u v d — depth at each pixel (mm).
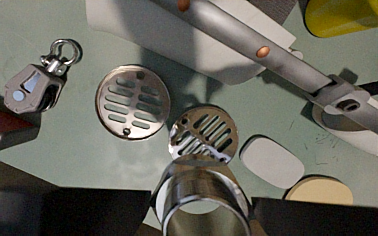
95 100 186
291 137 212
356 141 161
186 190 75
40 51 184
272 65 105
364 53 194
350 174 225
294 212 54
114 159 211
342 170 223
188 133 207
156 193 91
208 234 90
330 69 197
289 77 110
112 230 63
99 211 57
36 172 212
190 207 228
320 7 161
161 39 112
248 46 96
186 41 107
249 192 226
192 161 91
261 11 90
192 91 197
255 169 208
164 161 214
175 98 198
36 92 162
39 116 198
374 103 184
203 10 85
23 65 187
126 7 96
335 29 162
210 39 101
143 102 195
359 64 197
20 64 186
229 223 85
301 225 51
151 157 212
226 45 102
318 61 195
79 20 179
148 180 218
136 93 193
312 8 170
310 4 174
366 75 199
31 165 210
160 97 194
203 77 195
